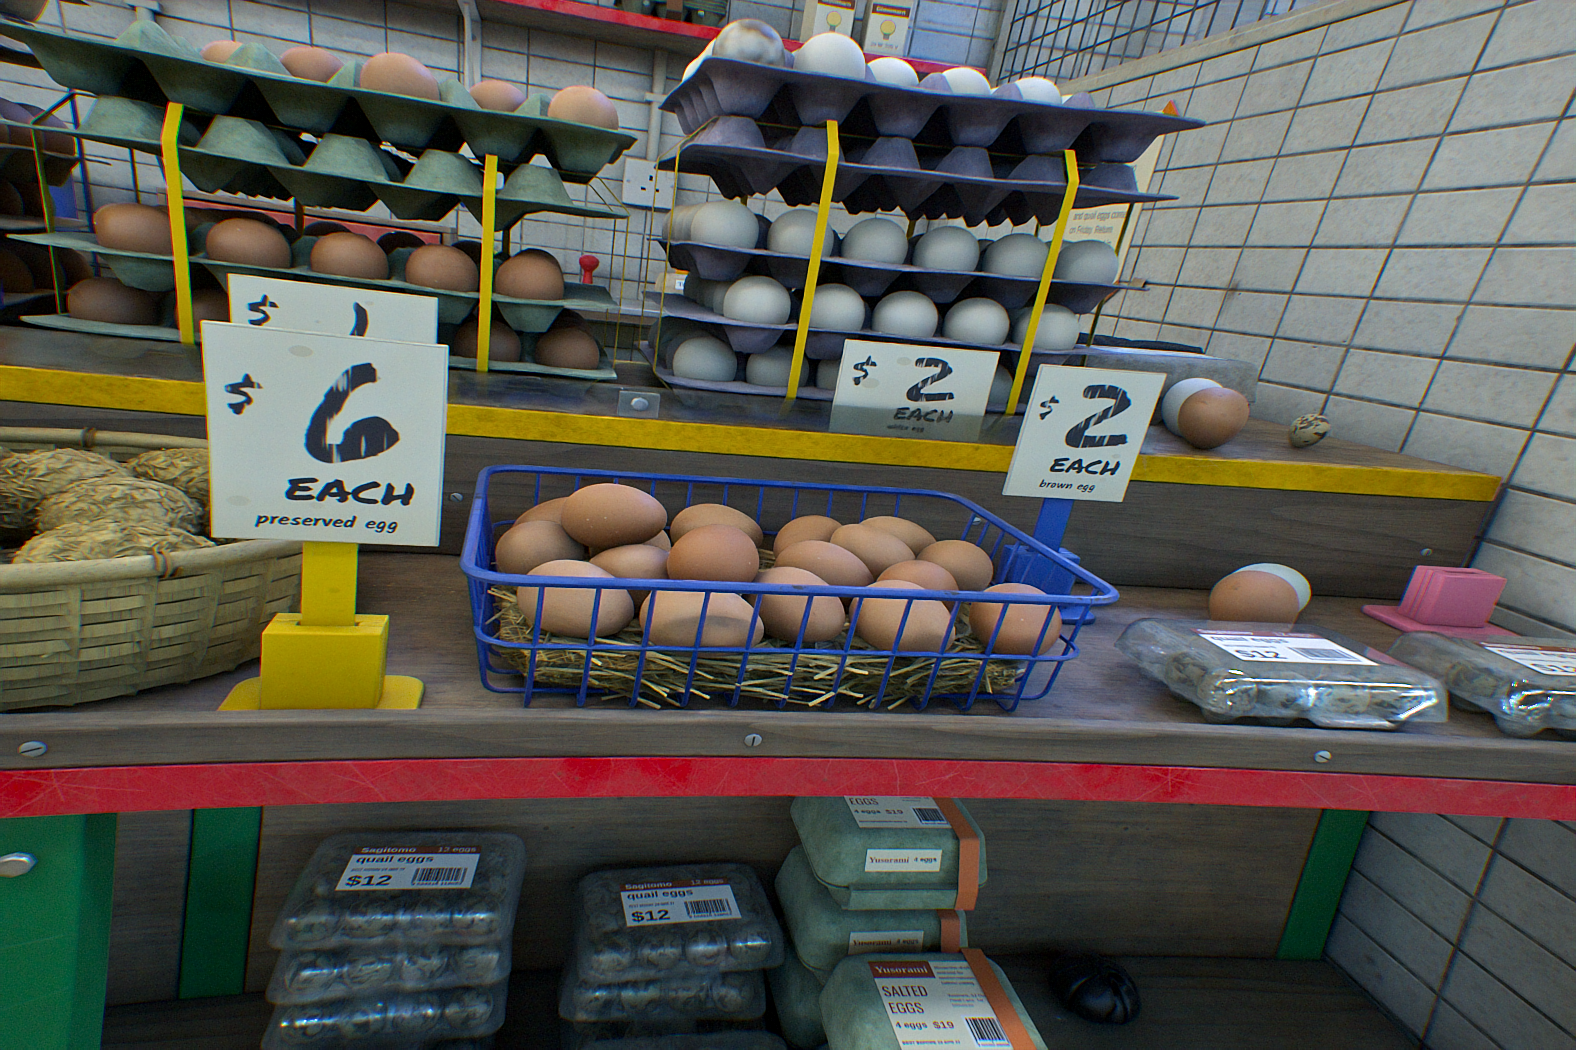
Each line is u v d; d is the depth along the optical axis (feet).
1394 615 2.546
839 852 2.241
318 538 1.414
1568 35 2.762
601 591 1.491
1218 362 2.963
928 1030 2.024
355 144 2.102
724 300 2.352
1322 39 3.546
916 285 2.487
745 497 2.346
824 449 2.333
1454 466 2.764
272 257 2.144
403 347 1.330
